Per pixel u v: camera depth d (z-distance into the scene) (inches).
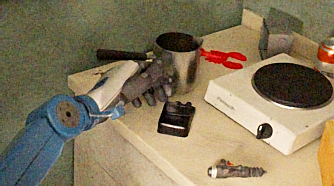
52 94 52.19
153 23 56.51
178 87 48.75
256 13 61.77
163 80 44.46
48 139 34.50
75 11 50.35
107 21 52.93
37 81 50.64
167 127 43.22
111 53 47.28
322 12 54.30
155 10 56.04
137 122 44.91
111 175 49.52
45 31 49.22
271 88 45.28
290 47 53.27
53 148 34.38
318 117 42.14
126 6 53.64
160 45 51.41
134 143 43.64
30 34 48.41
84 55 52.77
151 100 45.54
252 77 47.52
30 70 49.75
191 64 48.37
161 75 44.34
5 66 48.05
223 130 44.23
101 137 49.72
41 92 51.35
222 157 40.94
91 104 38.57
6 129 50.49
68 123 35.96
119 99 40.12
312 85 45.87
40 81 50.84
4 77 48.39
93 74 51.74
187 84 48.90
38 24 48.53
